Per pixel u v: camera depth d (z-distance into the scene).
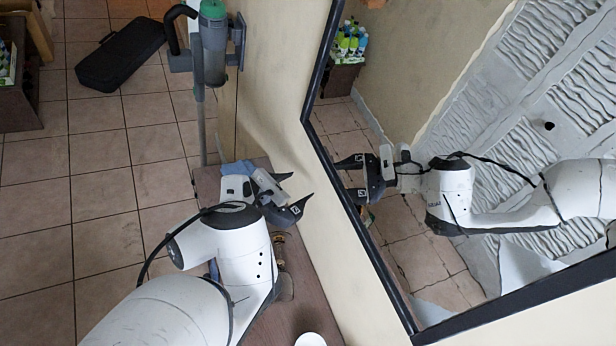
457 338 0.515
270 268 0.562
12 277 1.500
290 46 0.873
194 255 0.545
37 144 1.908
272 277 0.558
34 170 1.814
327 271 0.929
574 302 0.348
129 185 1.890
